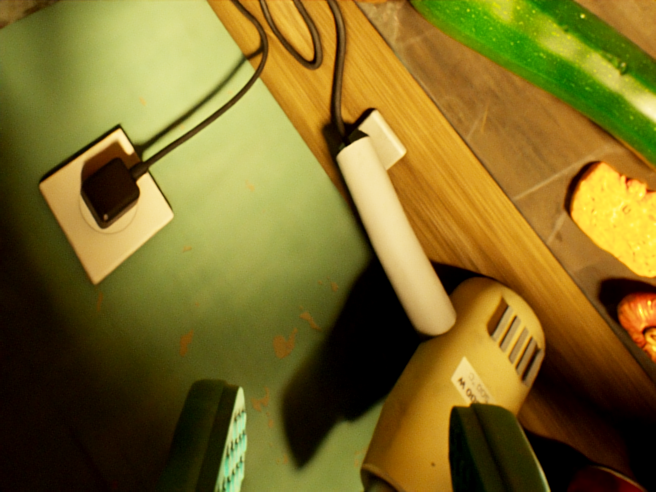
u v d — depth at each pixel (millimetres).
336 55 450
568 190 342
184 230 453
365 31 417
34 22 489
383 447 344
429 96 395
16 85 458
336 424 427
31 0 474
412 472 327
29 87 461
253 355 428
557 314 383
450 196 416
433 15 310
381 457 340
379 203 418
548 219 360
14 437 354
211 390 104
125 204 412
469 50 356
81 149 453
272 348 436
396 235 409
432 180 423
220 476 86
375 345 467
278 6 482
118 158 425
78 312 399
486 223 400
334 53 451
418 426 341
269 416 413
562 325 384
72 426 367
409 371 379
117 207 407
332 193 519
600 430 393
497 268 408
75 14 507
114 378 388
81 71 484
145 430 381
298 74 496
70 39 494
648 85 260
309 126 513
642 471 380
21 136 440
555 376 406
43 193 419
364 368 455
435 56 378
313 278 474
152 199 445
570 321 377
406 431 342
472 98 368
